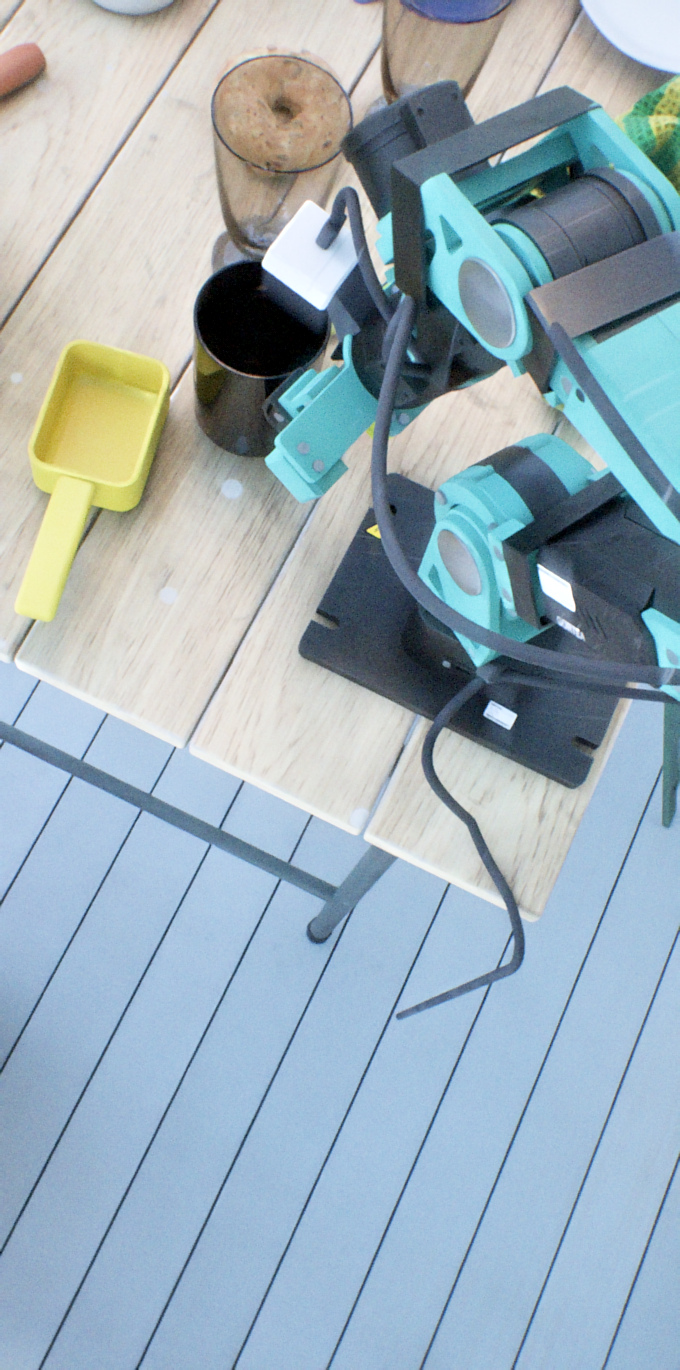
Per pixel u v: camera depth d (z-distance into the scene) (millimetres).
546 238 509
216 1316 1335
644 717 1583
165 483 818
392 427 680
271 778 770
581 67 953
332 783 773
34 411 823
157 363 798
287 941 1456
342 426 667
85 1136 1372
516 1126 1424
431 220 535
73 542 758
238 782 1502
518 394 866
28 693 1506
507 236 513
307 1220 1372
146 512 811
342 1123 1415
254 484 825
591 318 504
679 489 489
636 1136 1435
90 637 783
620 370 497
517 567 630
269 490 825
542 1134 1425
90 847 1462
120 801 1481
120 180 880
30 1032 1396
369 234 890
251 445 798
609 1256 1395
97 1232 1346
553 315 501
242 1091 1403
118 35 916
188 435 830
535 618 640
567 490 657
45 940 1426
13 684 1507
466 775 784
